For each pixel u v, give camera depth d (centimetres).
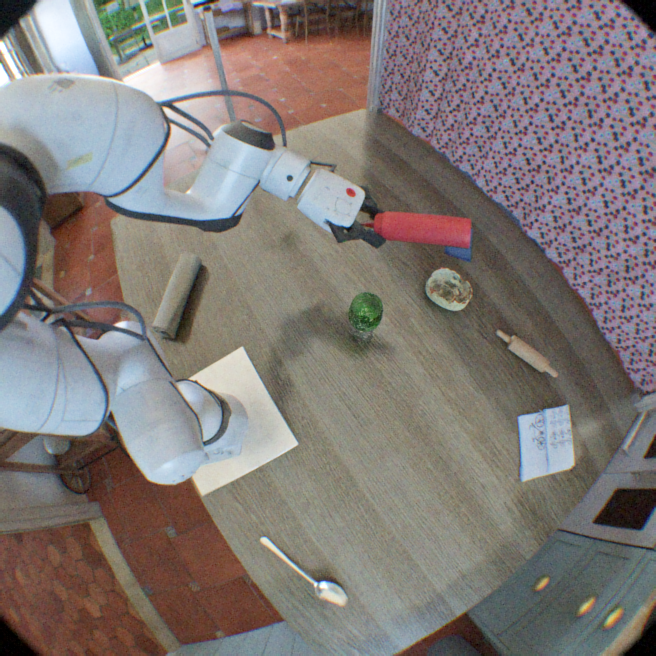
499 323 79.2
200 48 358.8
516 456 65.4
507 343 76.0
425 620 49.6
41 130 11.0
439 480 64.4
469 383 73.1
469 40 60.1
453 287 81.9
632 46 21.4
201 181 39.1
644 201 45.2
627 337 67.9
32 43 141.2
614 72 31.3
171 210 32.8
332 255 87.2
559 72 44.7
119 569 102.7
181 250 89.2
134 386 33.5
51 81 10.0
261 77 273.5
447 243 48.7
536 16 36.9
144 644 83.1
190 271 79.7
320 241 89.2
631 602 32.1
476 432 68.4
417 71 87.3
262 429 68.4
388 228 51.3
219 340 77.9
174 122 34.6
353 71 276.0
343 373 74.6
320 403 71.9
